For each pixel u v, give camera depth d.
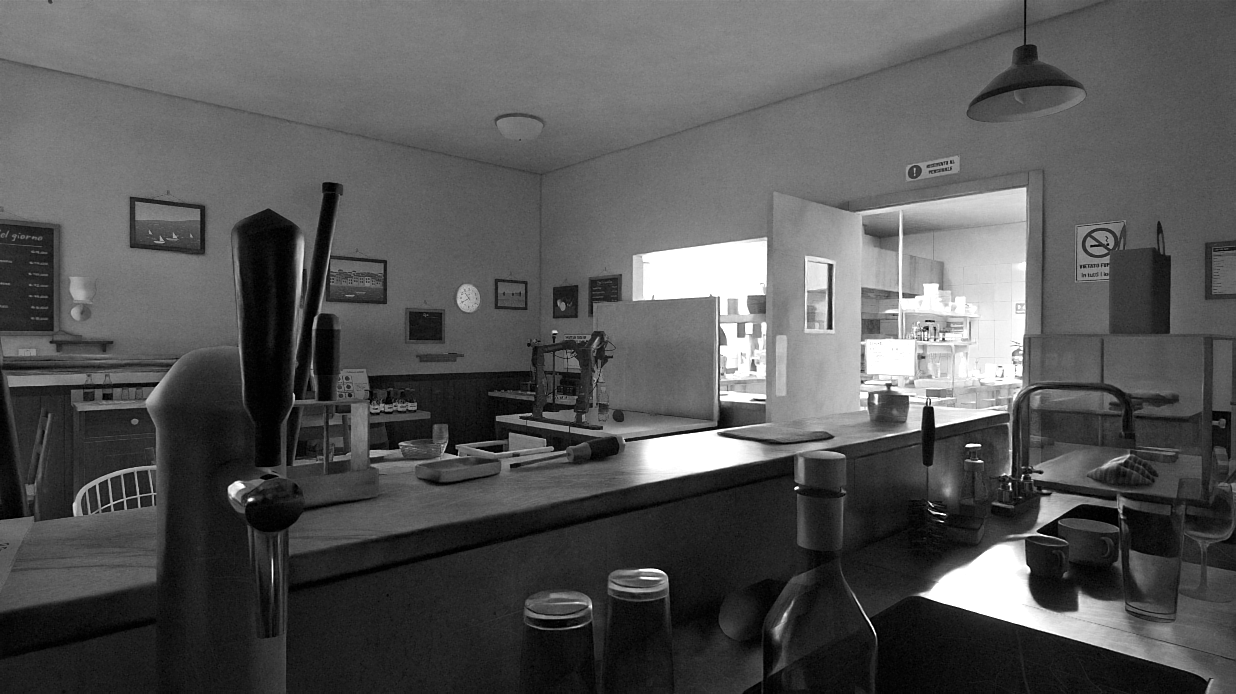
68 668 0.466
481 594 0.691
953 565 1.145
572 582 0.773
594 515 0.793
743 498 0.993
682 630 0.881
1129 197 3.077
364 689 0.609
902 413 1.525
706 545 0.936
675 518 0.892
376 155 5.353
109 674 0.482
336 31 3.491
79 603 0.469
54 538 0.605
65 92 4.048
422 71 4.003
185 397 0.368
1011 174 3.424
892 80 3.898
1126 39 3.085
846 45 3.622
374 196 5.345
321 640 0.583
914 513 1.181
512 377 6.251
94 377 4.154
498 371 6.146
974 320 9.227
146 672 0.497
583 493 0.796
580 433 3.927
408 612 0.637
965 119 3.602
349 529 0.639
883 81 3.938
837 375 3.934
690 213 5.046
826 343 3.846
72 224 4.076
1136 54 3.058
